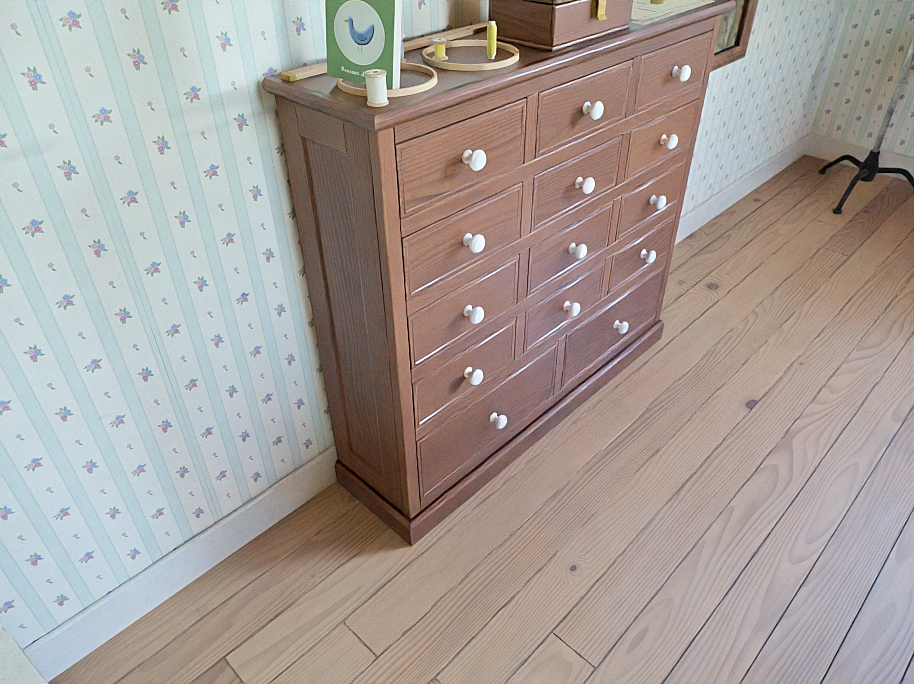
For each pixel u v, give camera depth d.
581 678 1.218
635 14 1.358
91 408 1.077
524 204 1.243
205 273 1.126
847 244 2.485
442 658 1.250
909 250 2.444
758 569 1.394
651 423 1.742
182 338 1.146
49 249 0.932
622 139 1.404
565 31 1.140
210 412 1.256
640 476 1.599
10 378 0.966
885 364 1.924
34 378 0.991
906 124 2.856
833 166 3.064
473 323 1.238
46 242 0.925
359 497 1.537
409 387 1.220
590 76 1.227
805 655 1.247
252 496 1.433
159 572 1.309
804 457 1.642
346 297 1.200
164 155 0.993
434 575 1.390
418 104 0.933
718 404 1.797
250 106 1.060
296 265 1.259
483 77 1.026
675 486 1.573
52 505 1.099
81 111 0.889
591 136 1.312
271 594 1.359
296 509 1.531
